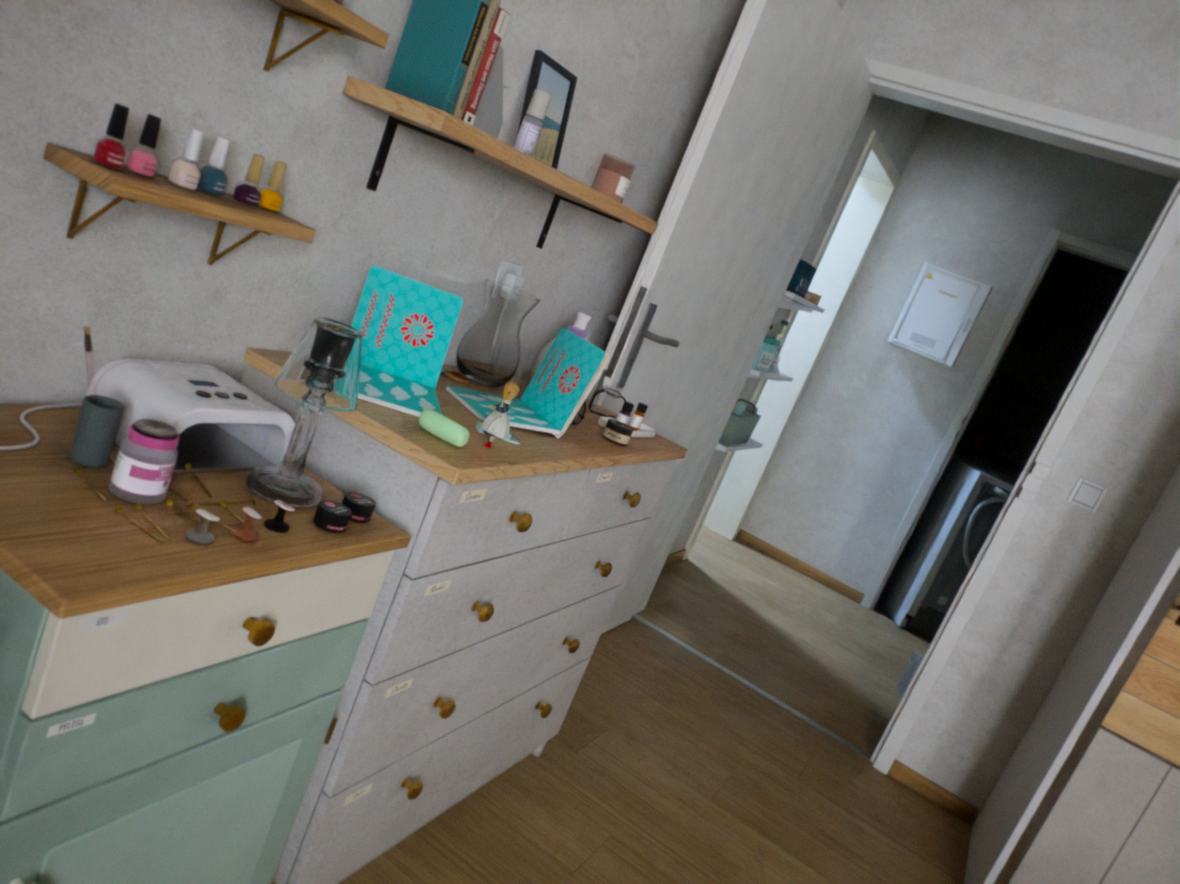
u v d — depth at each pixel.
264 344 1.437
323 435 1.324
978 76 2.689
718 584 4.015
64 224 1.088
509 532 1.455
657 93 2.124
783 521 4.794
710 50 2.249
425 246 1.661
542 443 1.534
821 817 2.447
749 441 3.604
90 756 0.895
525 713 1.913
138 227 1.169
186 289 1.270
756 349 3.119
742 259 2.552
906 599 4.517
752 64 2.048
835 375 4.649
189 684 0.971
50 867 0.912
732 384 2.999
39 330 1.119
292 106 1.285
